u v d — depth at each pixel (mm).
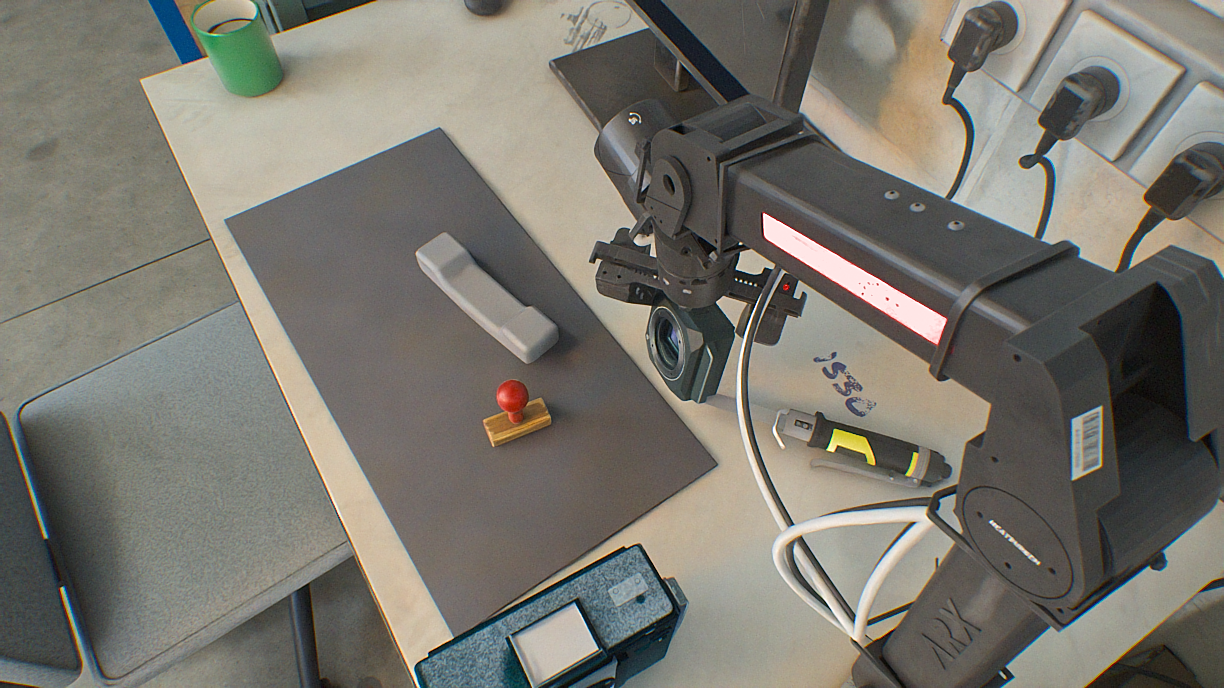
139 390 1091
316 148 955
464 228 878
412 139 957
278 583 960
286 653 1343
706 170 413
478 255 856
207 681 1319
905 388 769
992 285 289
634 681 622
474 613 646
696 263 507
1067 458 259
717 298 588
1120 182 668
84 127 2067
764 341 604
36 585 883
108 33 2287
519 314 765
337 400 757
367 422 743
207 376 1100
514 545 678
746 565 672
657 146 451
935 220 329
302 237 870
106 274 1797
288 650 1346
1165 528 287
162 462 1036
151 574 952
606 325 810
